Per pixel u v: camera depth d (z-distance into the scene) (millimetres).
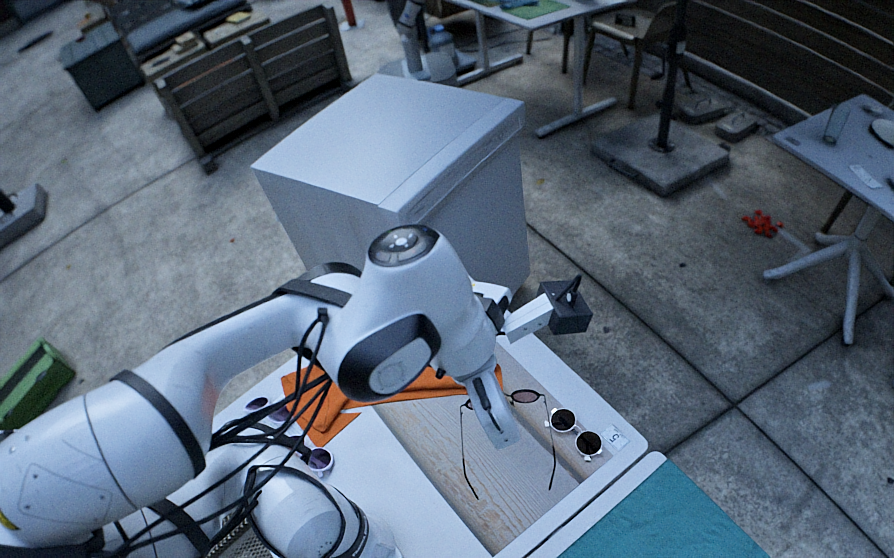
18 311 2222
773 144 2771
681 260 2290
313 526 594
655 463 1043
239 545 1236
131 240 2431
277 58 2558
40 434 285
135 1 3212
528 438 1061
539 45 3317
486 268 1786
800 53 2498
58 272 2349
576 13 2134
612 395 1969
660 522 989
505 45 3321
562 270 2247
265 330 471
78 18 5061
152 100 3272
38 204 2581
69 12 5369
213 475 554
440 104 1410
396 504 996
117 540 432
